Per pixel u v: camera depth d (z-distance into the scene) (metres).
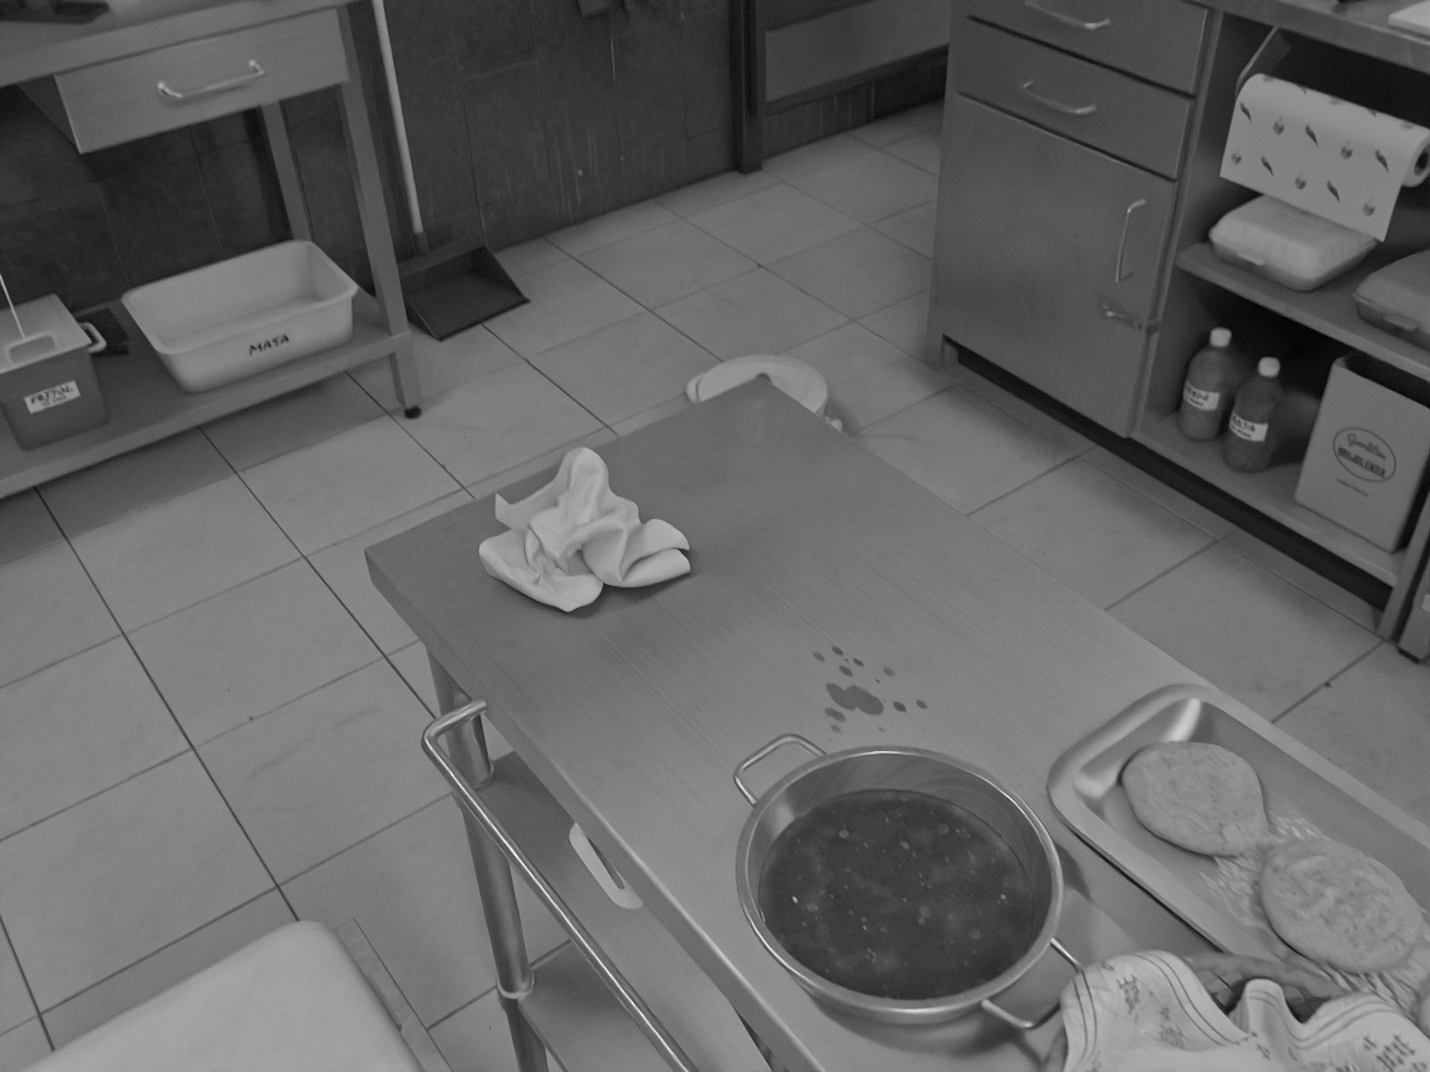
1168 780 0.907
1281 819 0.902
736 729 0.981
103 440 2.452
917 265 3.270
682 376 2.927
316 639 2.330
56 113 2.197
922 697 1.000
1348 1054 0.709
